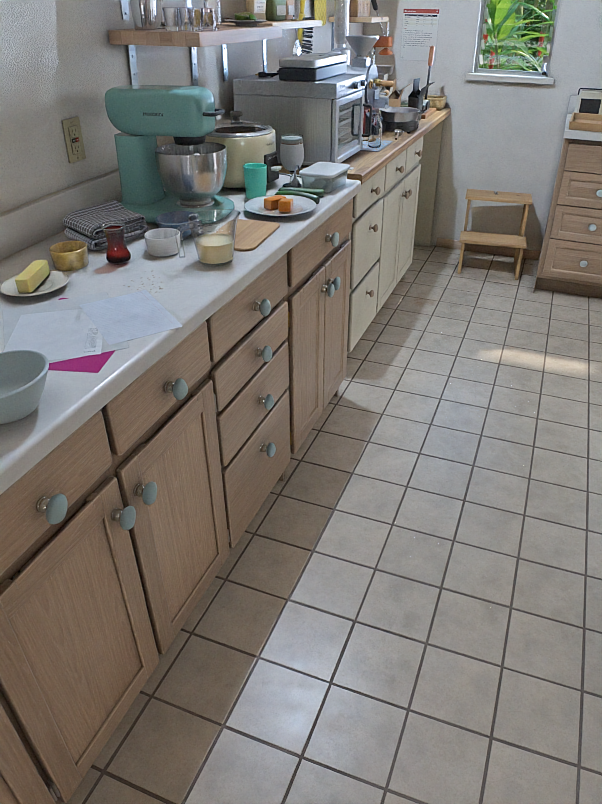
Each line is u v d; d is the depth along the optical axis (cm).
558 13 332.9
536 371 284.4
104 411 108.9
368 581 182.7
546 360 293.1
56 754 113.0
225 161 171.3
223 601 176.7
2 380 98.8
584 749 139.8
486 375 281.5
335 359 240.7
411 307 342.7
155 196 180.8
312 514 206.5
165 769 136.9
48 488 97.1
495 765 137.3
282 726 145.6
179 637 166.5
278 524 202.6
